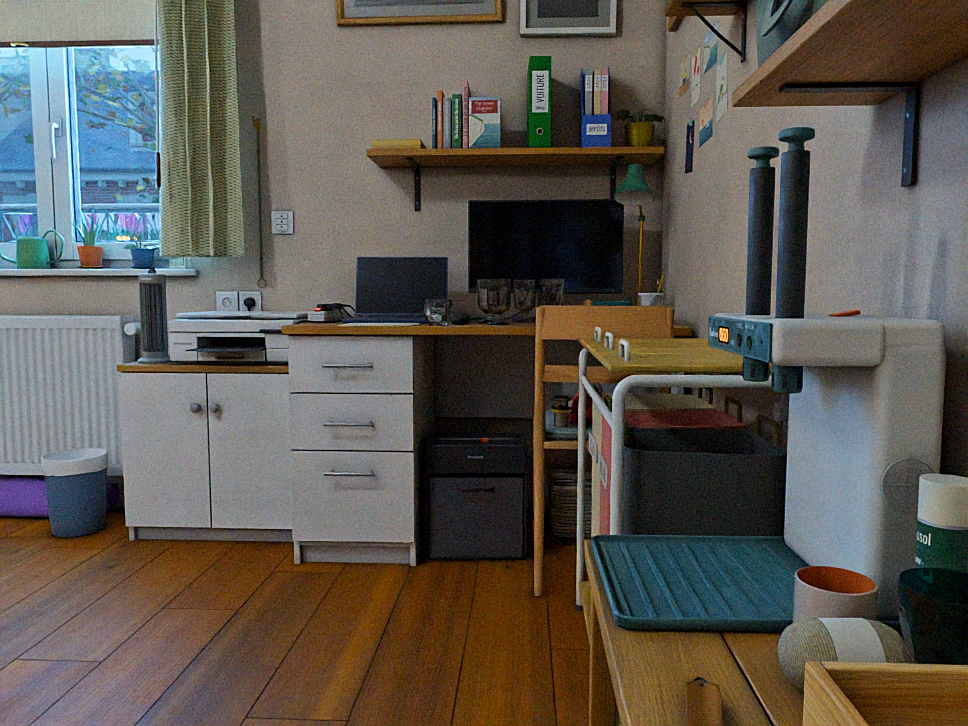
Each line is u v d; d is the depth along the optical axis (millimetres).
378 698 1539
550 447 2062
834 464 921
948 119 881
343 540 2264
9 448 2791
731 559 1046
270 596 2052
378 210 2763
